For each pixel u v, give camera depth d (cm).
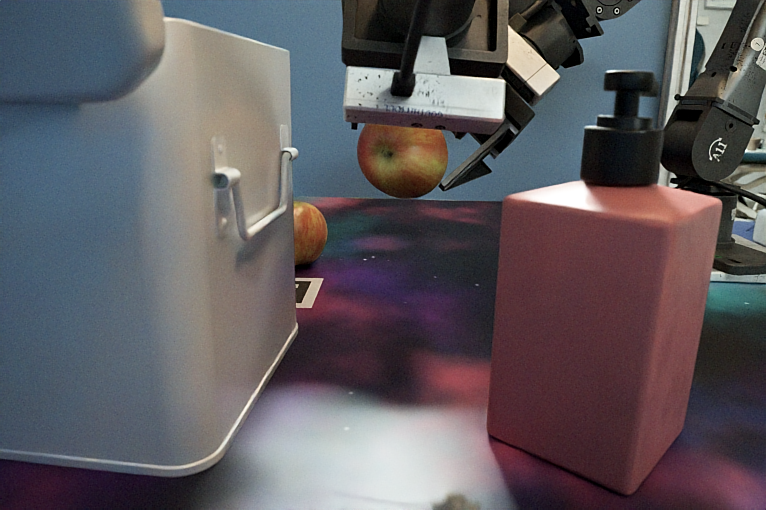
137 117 22.2
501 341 28.2
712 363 38.5
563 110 93.6
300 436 29.8
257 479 26.4
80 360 25.4
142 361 25.0
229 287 28.5
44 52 18.6
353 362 38.3
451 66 35.1
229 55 27.0
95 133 22.5
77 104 22.2
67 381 25.8
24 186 23.5
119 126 22.3
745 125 58.0
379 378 36.1
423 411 32.4
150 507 24.3
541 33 52.1
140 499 24.8
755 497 25.2
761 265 54.9
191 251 24.5
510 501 25.1
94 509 24.1
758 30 55.9
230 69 27.3
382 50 34.1
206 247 25.4
